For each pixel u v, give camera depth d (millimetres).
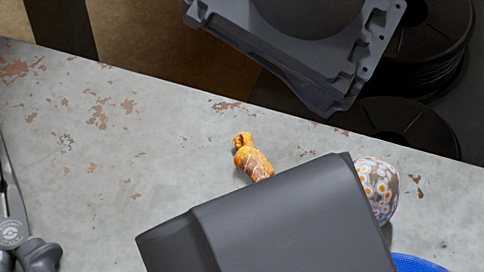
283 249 250
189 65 1930
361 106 1474
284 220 251
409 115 1463
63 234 822
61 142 867
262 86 1626
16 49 920
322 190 254
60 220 829
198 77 1915
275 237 250
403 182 833
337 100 598
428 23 1546
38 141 869
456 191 826
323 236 251
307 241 251
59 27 1112
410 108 1469
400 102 1475
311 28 562
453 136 1443
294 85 652
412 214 817
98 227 824
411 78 1549
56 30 1118
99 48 1960
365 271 251
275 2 555
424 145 1436
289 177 258
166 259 273
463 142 1556
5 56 917
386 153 847
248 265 248
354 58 584
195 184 840
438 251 800
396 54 1519
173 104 882
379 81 1567
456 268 792
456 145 1435
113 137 868
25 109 886
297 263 250
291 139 859
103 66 907
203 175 844
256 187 257
